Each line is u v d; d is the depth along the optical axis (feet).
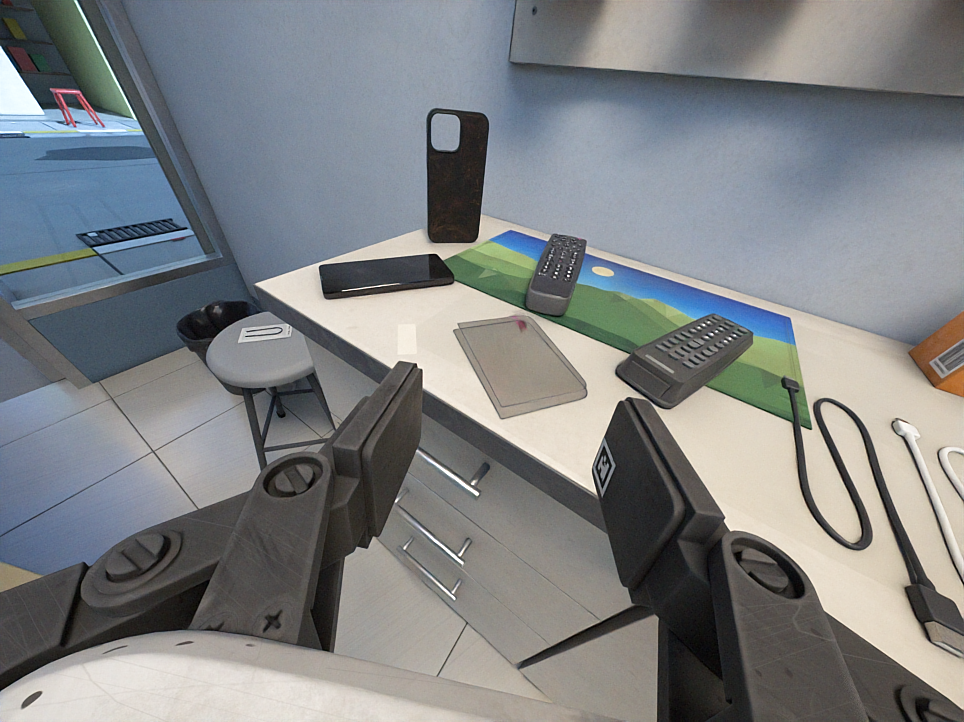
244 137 3.173
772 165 1.237
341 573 0.213
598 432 0.784
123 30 3.276
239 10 2.370
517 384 0.887
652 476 0.216
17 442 3.604
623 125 1.434
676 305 1.318
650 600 0.207
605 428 0.795
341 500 0.190
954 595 0.574
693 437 0.799
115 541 2.969
